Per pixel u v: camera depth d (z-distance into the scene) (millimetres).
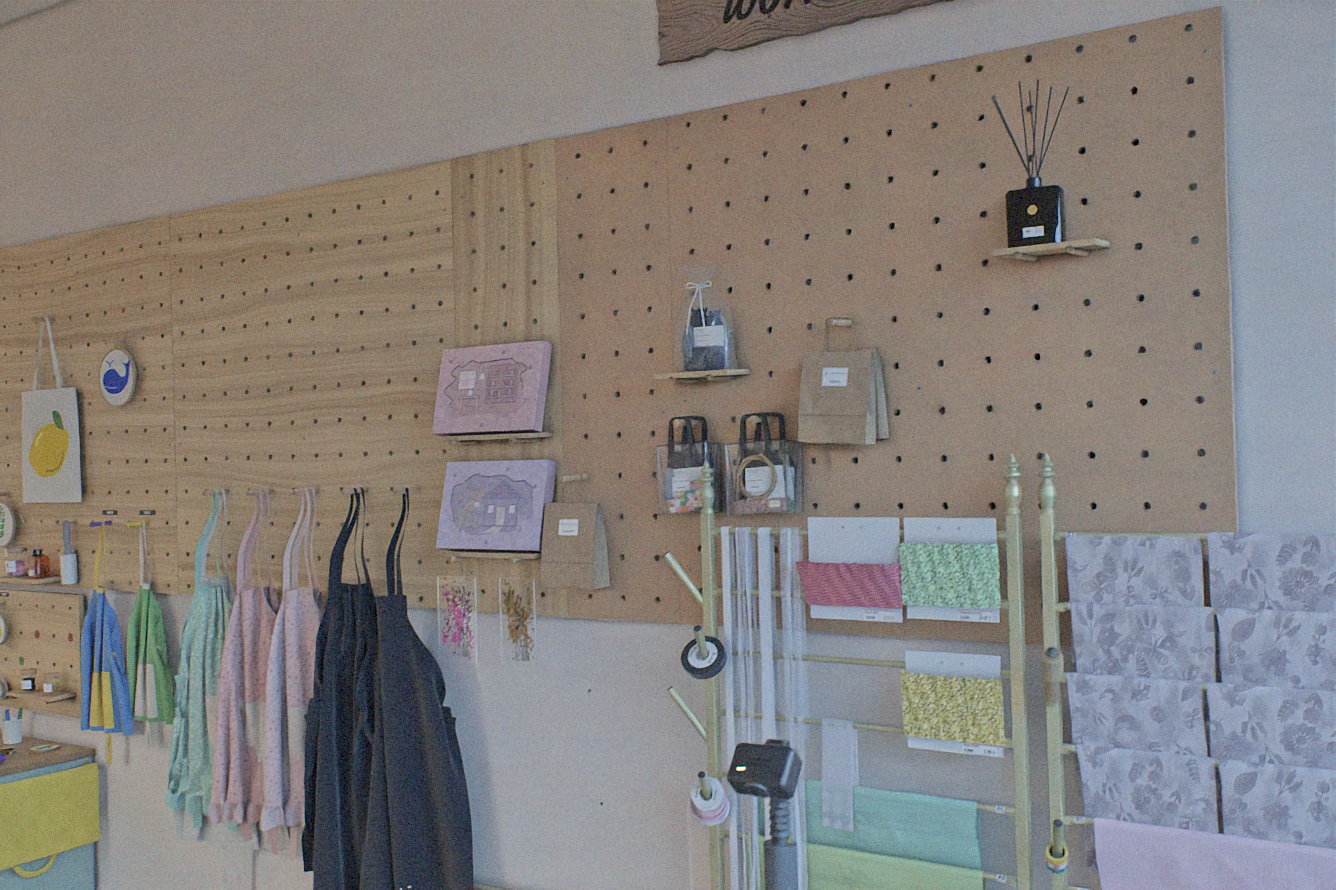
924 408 2853
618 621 3362
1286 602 2380
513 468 3454
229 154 4200
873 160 2915
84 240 4577
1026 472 2729
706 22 3171
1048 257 2700
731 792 3015
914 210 2862
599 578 3274
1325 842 2350
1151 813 2513
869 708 2974
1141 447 2601
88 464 4576
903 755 2929
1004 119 2658
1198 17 2535
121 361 4410
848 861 2853
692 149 3180
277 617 3872
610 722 3379
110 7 4543
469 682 3649
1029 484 2726
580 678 3432
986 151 2771
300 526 3973
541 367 3385
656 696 3299
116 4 4524
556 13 3457
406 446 3723
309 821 3798
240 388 4123
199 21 4277
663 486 3159
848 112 2948
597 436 3347
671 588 3225
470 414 3485
